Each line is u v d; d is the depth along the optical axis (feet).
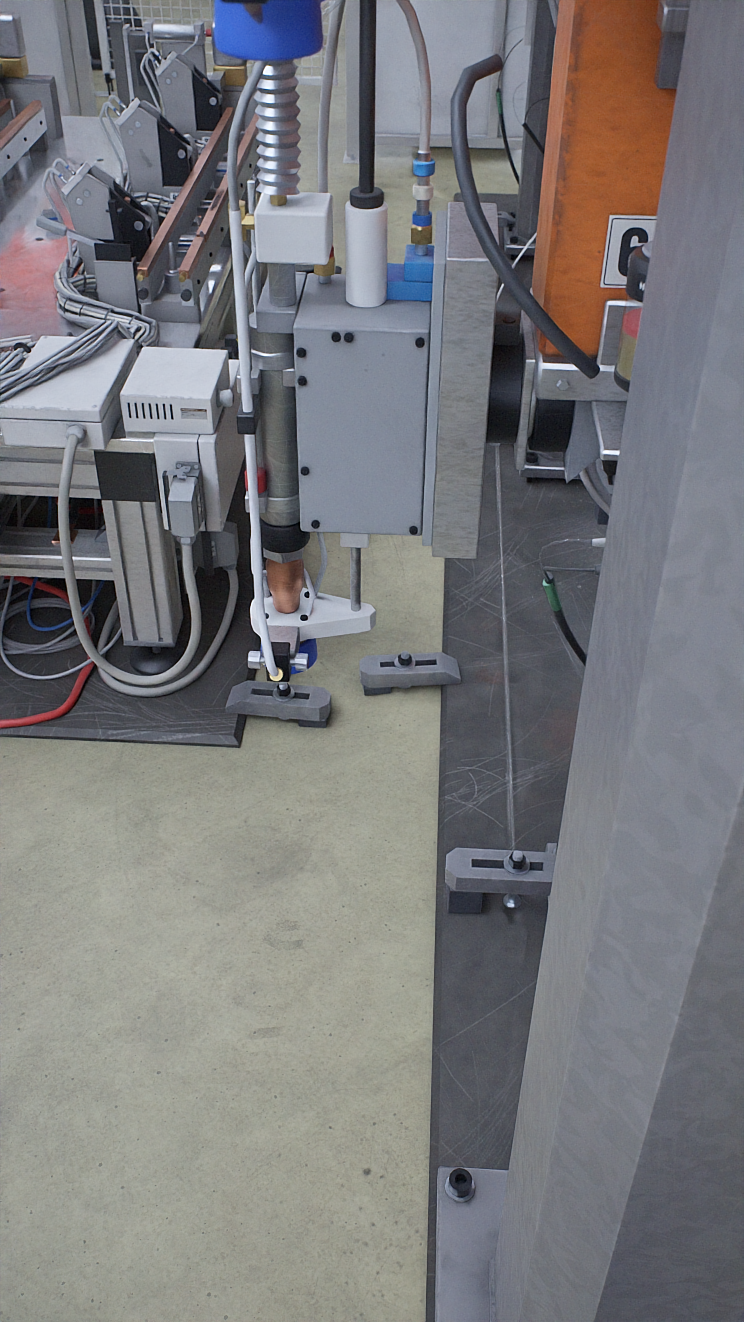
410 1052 5.811
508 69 15.946
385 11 15.600
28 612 8.333
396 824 6.970
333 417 3.231
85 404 6.590
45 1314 4.876
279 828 6.934
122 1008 5.984
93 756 7.380
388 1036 5.878
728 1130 2.713
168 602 7.522
